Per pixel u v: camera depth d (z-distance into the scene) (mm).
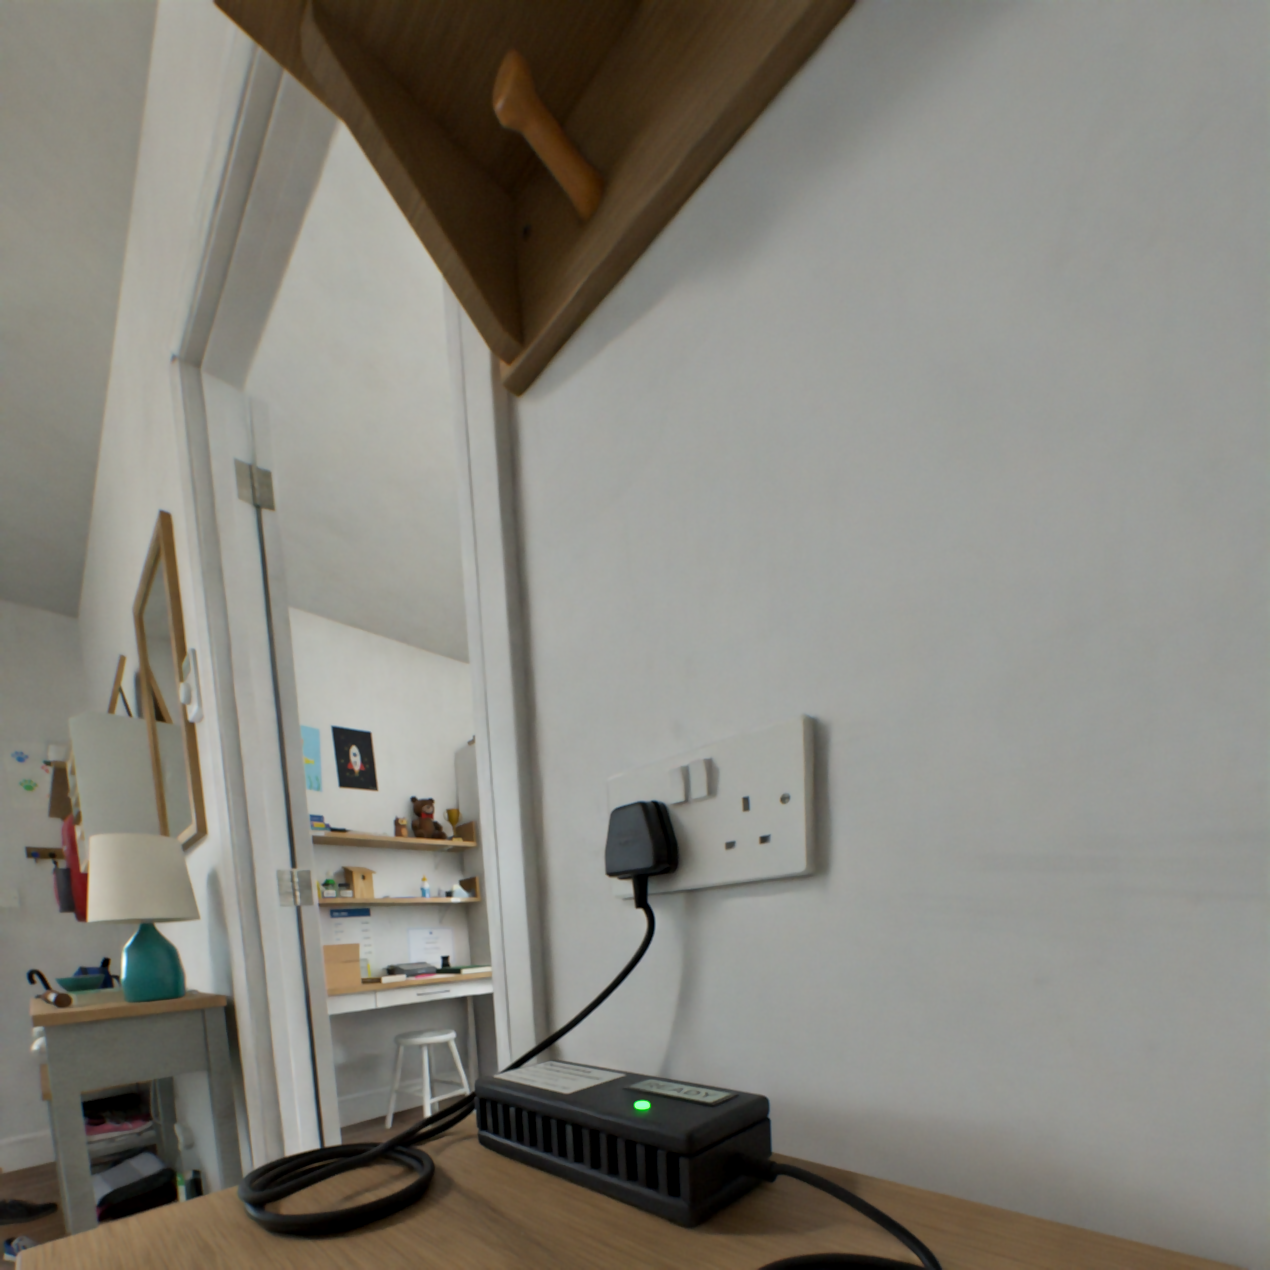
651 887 395
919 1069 293
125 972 1197
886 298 270
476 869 3249
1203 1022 220
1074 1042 248
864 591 289
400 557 2395
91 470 1880
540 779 478
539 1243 252
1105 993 239
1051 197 227
